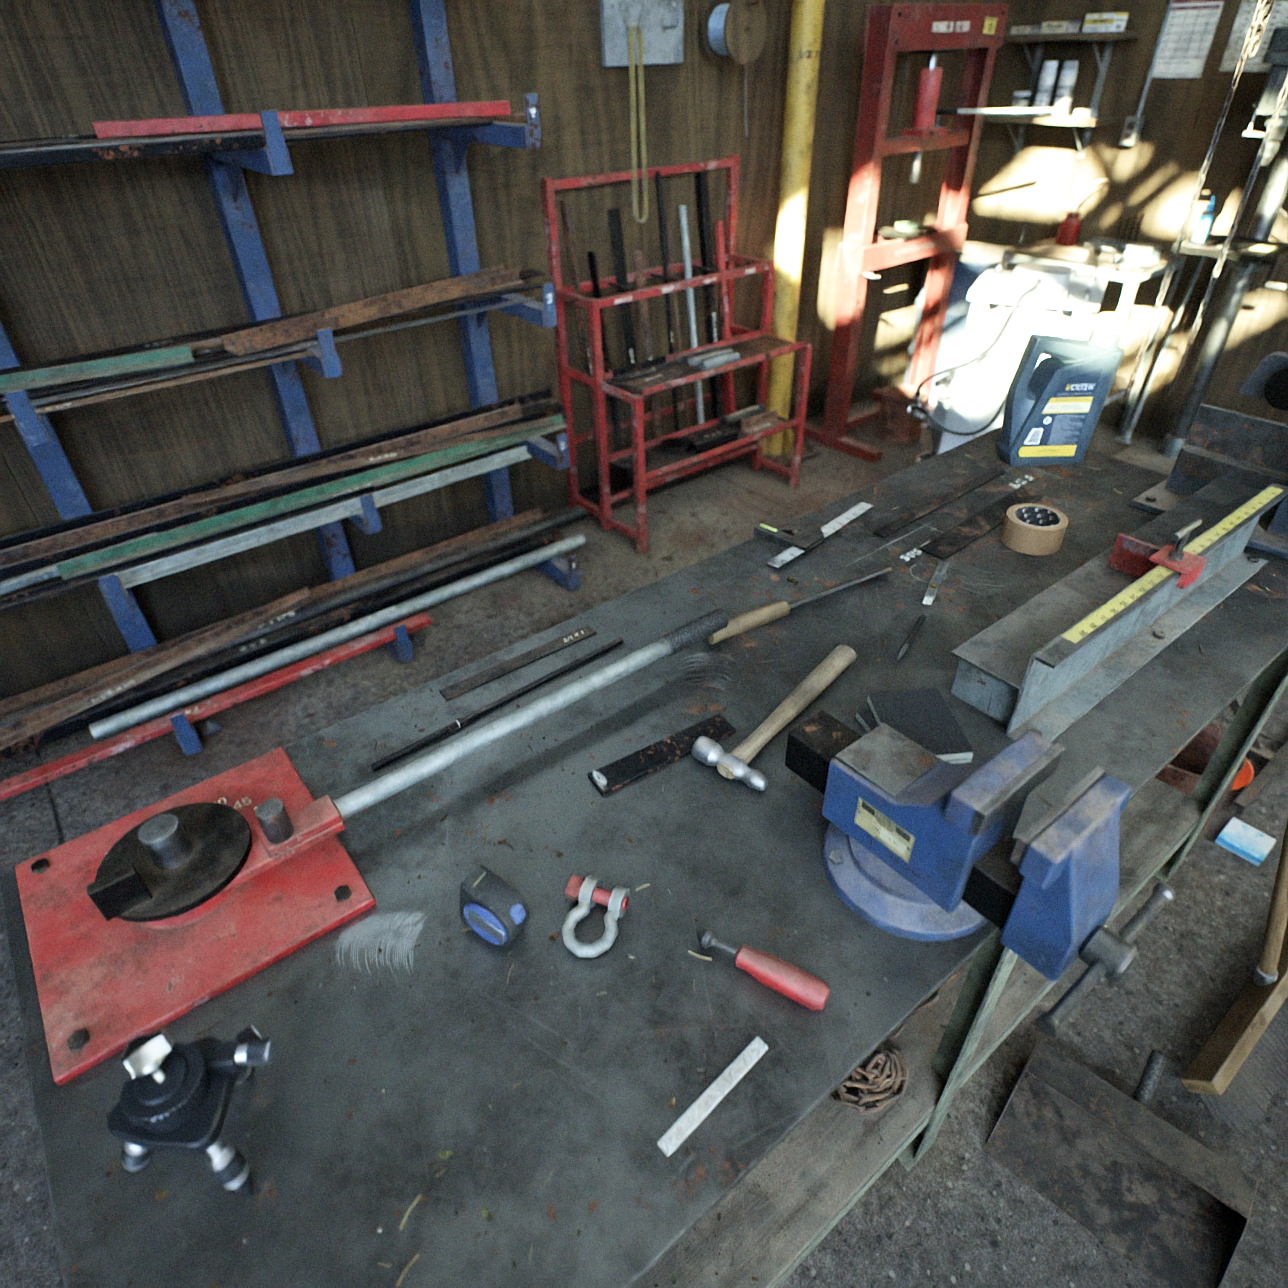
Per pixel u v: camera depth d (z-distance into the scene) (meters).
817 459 3.826
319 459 2.603
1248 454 1.400
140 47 1.969
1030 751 0.738
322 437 2.683
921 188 3.933
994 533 1.460
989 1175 1.412
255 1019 0.759
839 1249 1.332
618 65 2.701
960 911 0.811
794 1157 1.246
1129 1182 1.395
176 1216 0.632
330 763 1.030
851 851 0.860
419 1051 0.731
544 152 2.704
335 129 2.017
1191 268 3.545
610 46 2.655
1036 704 1.050
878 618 1.256
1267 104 2.741
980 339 3.018
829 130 3.413
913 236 3.495
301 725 2.404
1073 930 0.684
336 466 2.493
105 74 1.952
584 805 0.963
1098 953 0.702
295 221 2.345
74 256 2.074
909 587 1.324
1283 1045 1.509
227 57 2.079
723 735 1.046
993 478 1.633
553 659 1.193
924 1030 1.400
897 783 0.812
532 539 3.017
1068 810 0.681
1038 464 1.680
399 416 2.816
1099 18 3.331
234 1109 0.695
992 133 3.974
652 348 3.264
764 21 2.809
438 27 2.275
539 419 2.782
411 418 2.847
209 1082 0.627
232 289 2.326
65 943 0.816
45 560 2.116
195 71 1.994
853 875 0.847
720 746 1.001
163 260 2.193
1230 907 1.829
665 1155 0.658
